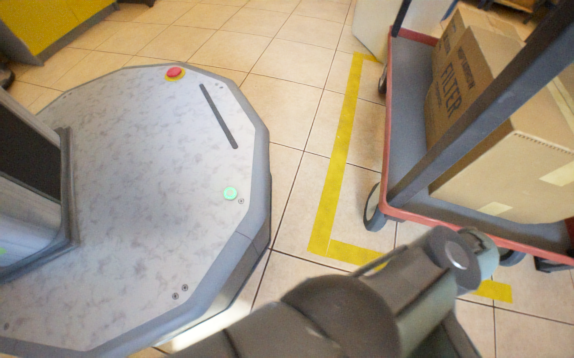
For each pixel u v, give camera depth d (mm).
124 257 263
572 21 98
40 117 381
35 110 738
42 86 814
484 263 58
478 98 179
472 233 69
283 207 581
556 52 113
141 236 278
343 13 1162
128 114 386
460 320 447
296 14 1126
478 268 53
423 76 584
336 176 630
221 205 306
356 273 51
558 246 348
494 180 301
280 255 521
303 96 785
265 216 314
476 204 366
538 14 1522
